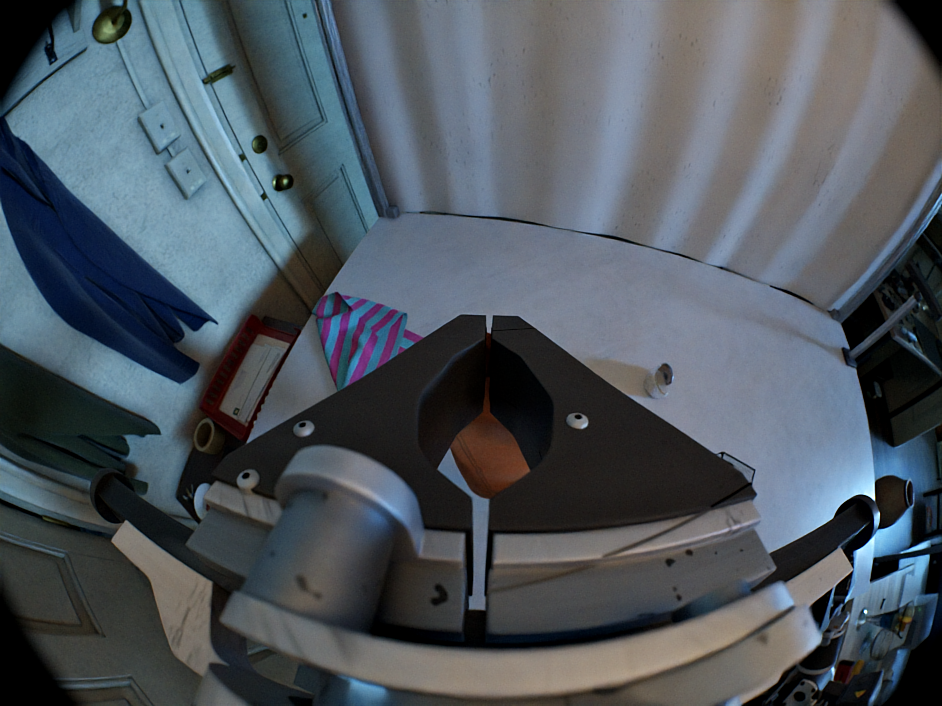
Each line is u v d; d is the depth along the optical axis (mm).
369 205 1315
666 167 502
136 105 228
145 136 297
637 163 528
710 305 589
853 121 166
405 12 336
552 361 72
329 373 566
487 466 171
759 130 330
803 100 222
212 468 613
